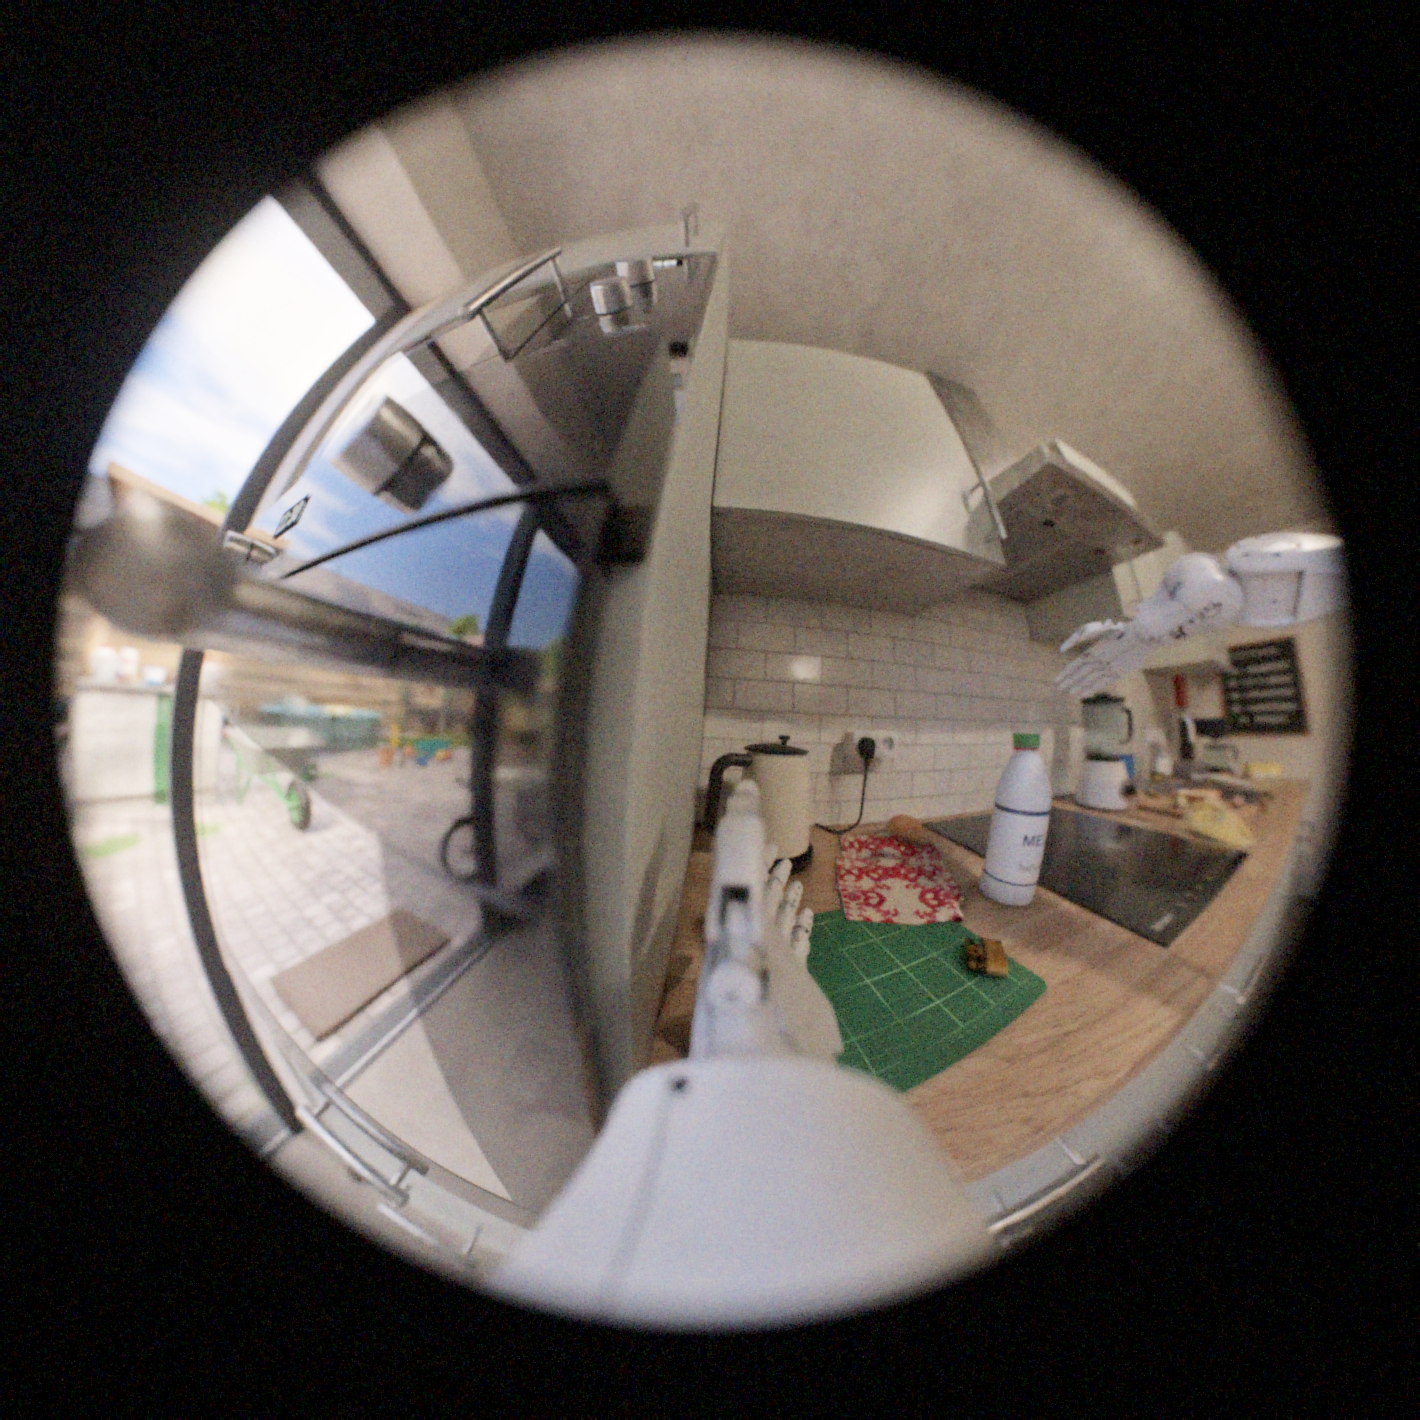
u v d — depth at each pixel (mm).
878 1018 127
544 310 129
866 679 656
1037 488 277
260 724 55
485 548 55
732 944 67
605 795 90
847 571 514
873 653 664
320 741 51
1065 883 203
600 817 89
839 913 282
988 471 477
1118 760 377
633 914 92
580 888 76
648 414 72
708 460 279
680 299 117
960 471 381
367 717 51
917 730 633
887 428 397
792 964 83
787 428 399
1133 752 546
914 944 202
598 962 81
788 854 403
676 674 181
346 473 51
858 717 645
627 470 66
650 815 123
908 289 330
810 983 82
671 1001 162
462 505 59
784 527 410
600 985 79
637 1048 83
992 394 525
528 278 158
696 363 127
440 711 50
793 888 177
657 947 147
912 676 652
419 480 62
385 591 56
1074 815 399
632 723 93
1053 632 554
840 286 381
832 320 491
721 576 607
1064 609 508
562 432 59
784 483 380
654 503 98
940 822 544
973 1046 77
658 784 141
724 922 67
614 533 80
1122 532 244
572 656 53
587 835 88
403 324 211
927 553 394
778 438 395
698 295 117
